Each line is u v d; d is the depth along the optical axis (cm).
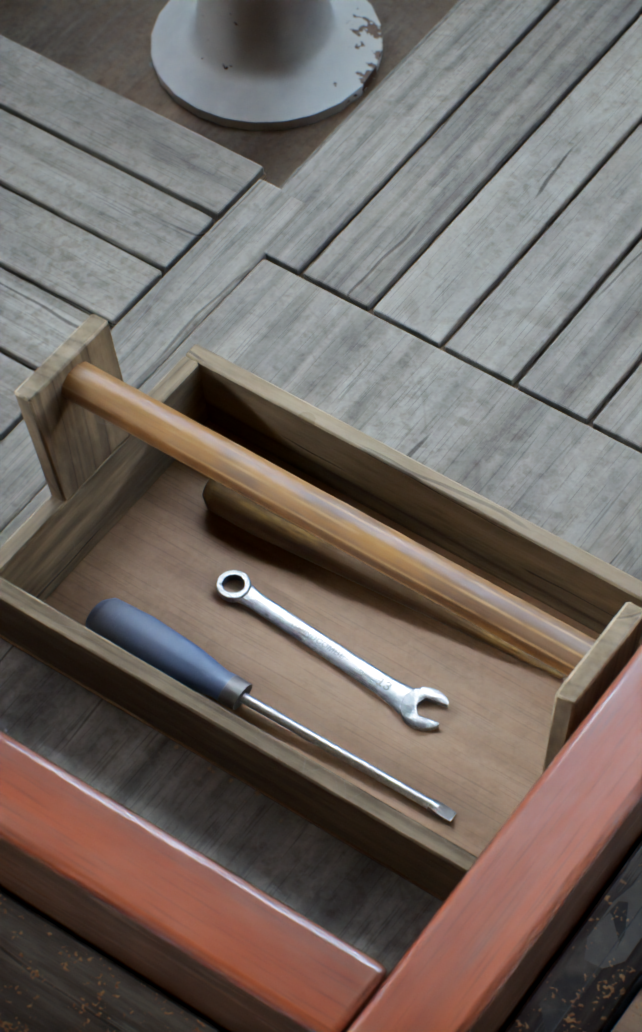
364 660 128.7
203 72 205.0
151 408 114.7
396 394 139.7
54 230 146.5
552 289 143.9
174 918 97.0
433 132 151.7
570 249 145.6
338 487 134.4
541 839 98.9
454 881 116.9
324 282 144.3
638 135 150.6
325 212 147.2
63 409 117.9
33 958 119.1
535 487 136.2
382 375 140.5
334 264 145.0
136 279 144.4
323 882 123.0
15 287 144.1
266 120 203.8
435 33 155.4
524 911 97.1
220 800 125.5
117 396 115.1
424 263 145.0
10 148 150.1
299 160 203.2
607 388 139.9
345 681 128.5
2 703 128.7
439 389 139.9
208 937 96.5
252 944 96.4
